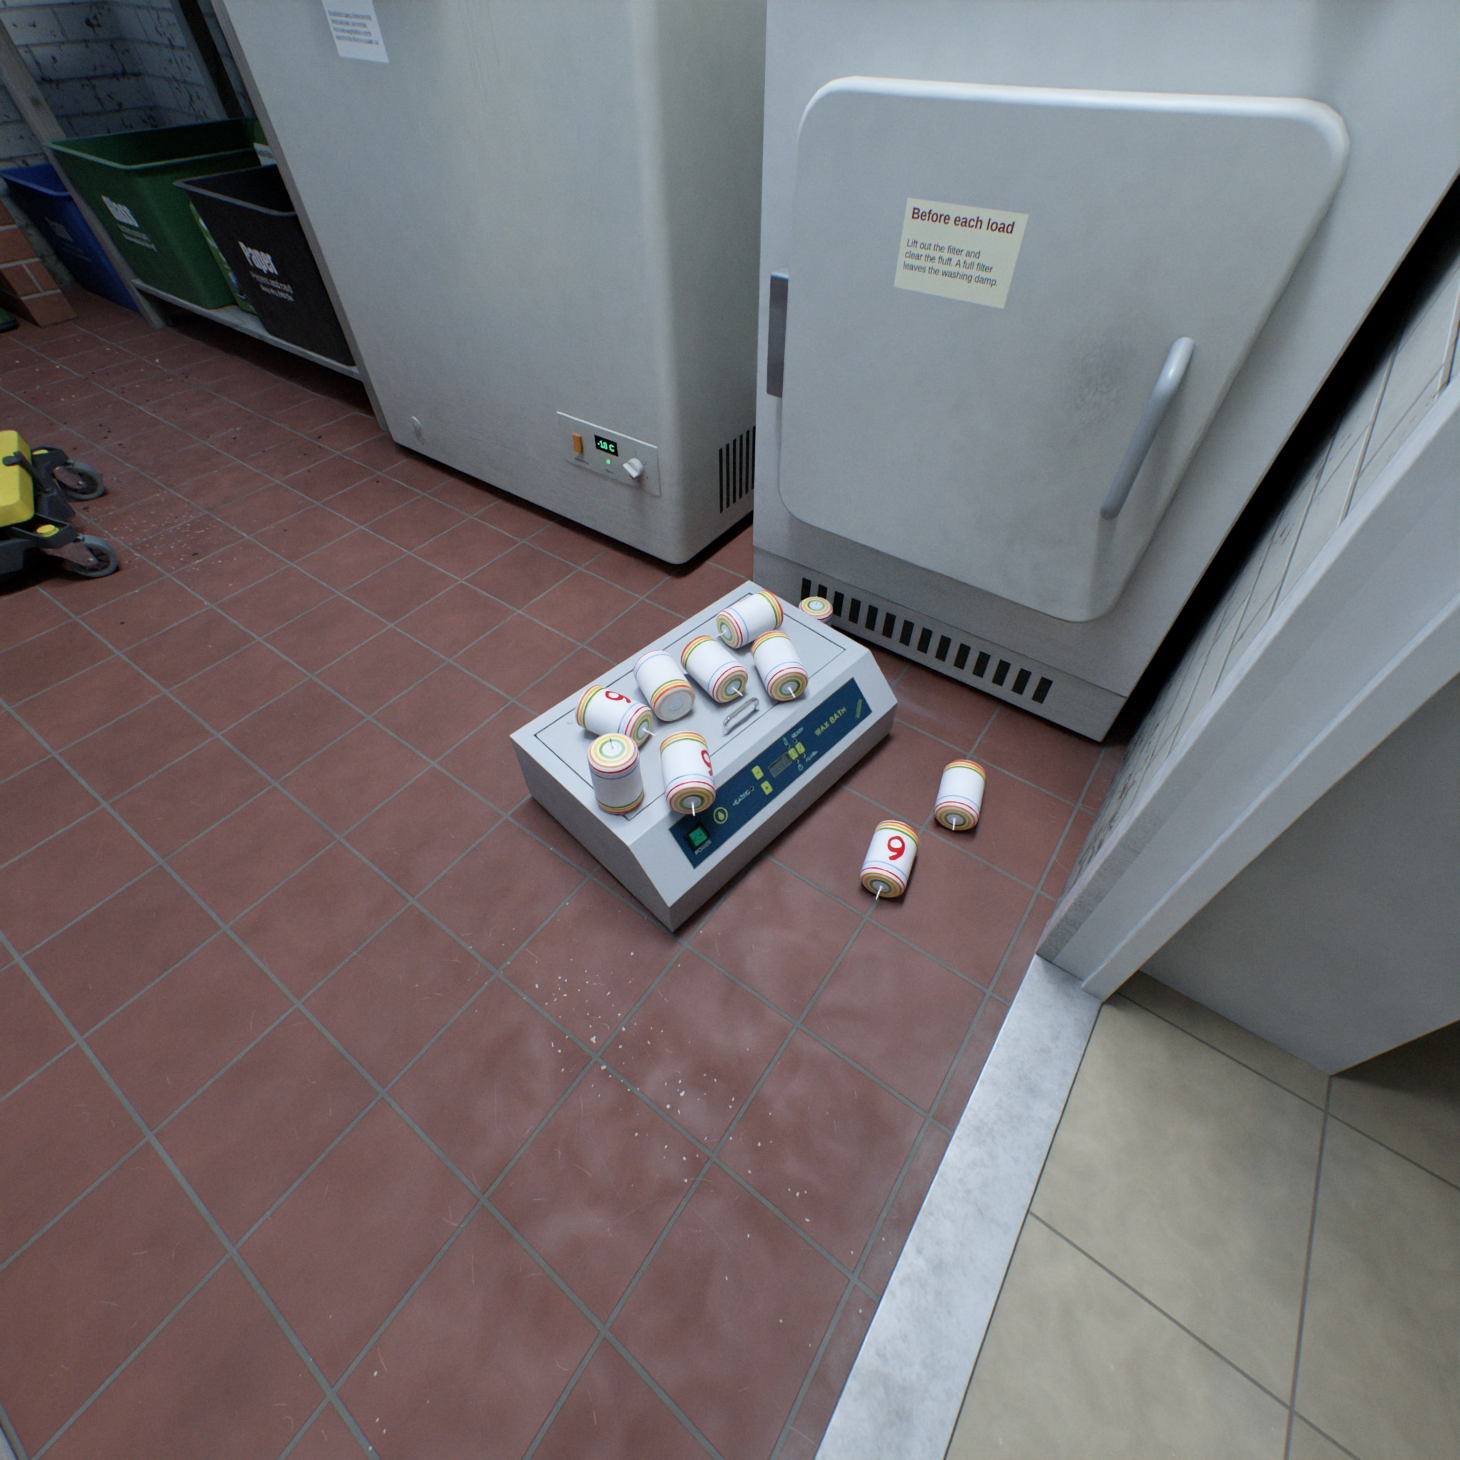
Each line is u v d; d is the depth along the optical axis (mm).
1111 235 612
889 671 1105
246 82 1229
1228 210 563
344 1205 648
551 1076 717
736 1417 554
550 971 791
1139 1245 623
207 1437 555
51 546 1211
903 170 674
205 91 2165
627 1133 683
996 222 654
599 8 754
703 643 881
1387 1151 671
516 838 908
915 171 669
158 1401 569
